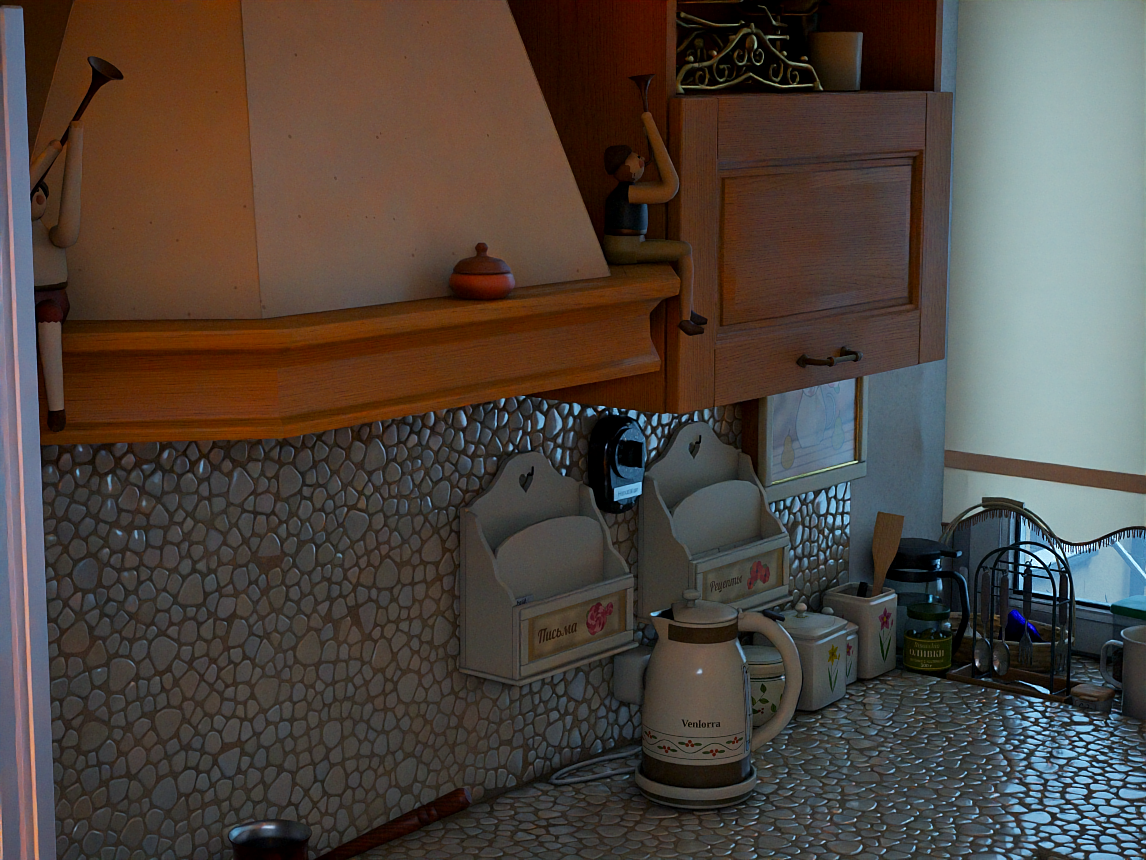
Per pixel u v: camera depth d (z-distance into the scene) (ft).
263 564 7.942
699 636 8.875
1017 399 11.304
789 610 10.557
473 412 8.745
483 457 8.823
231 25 6.071
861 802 9.041
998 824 8.789
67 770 7.342
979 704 10.408
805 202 8.431
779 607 10.646
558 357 6.730
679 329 7.881
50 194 5.941
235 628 7.868
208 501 7.702
